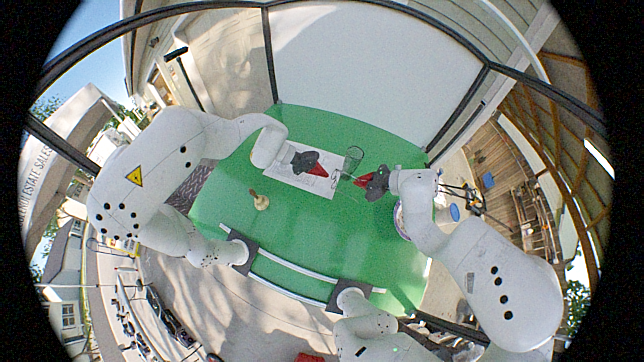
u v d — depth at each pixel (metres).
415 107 0.648
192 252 0.209
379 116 0.870
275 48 0.581
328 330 0.863
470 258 0.054
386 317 0.182
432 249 0.145
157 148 0.056
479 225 0.062
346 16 0.287
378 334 0.143
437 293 0.926
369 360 0.065
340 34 0.415
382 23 0.258
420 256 0.513
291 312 0.971
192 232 0.250
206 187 0.655
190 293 0.828
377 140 0.879
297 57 0.639
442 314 0.699
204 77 1.114
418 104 0.615
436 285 0.996
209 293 0.918
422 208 0.191
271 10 0.275
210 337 0.543
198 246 0.230
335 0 0.196
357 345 0.104
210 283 0.991
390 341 0.094
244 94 1.382
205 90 1.354
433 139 0.750
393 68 0.497
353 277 0.488
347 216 0.620
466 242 0.068
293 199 0.650
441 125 0.620
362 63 0.559
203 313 0.733
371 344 0.099
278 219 0.601
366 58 0.516
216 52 0.734
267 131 0.300
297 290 0.455
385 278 0.476
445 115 0.538
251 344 0.654
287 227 0.586
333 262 0.521
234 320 0.806
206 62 0.852
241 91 1.339
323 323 0.914
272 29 0.426
